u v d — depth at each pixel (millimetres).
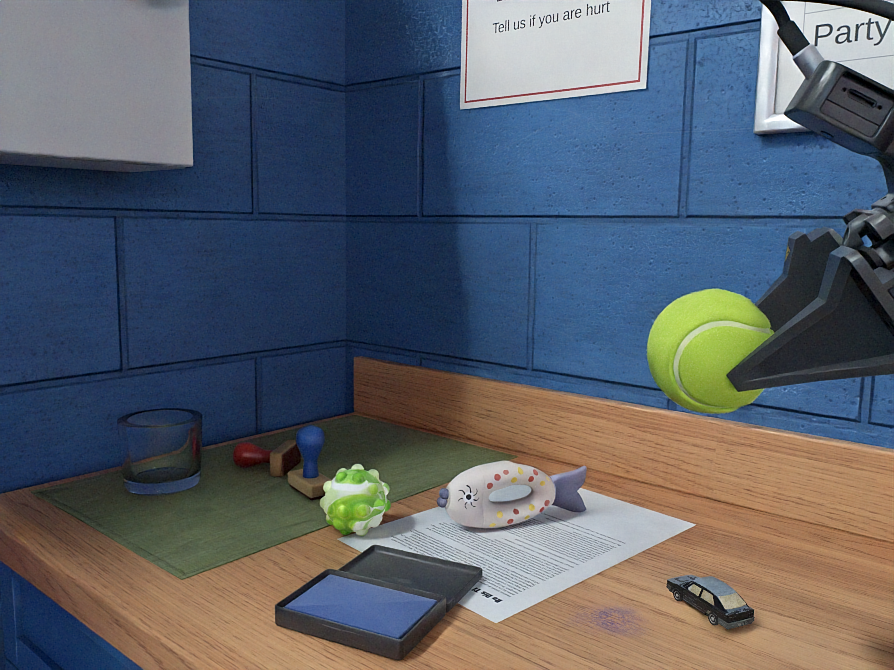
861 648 555
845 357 360
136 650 581
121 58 789
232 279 1090
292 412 1196
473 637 562
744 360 376
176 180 1011
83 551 698
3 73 707
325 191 1203
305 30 1144
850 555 715
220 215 1066
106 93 780
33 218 881
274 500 831
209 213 1052
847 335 357
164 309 1016
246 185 1093
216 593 623
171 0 823
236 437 1122
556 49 957
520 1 985
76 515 780
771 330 407
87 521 765
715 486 854
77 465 948
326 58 1179
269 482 889
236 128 1071
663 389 413
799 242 433
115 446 983
